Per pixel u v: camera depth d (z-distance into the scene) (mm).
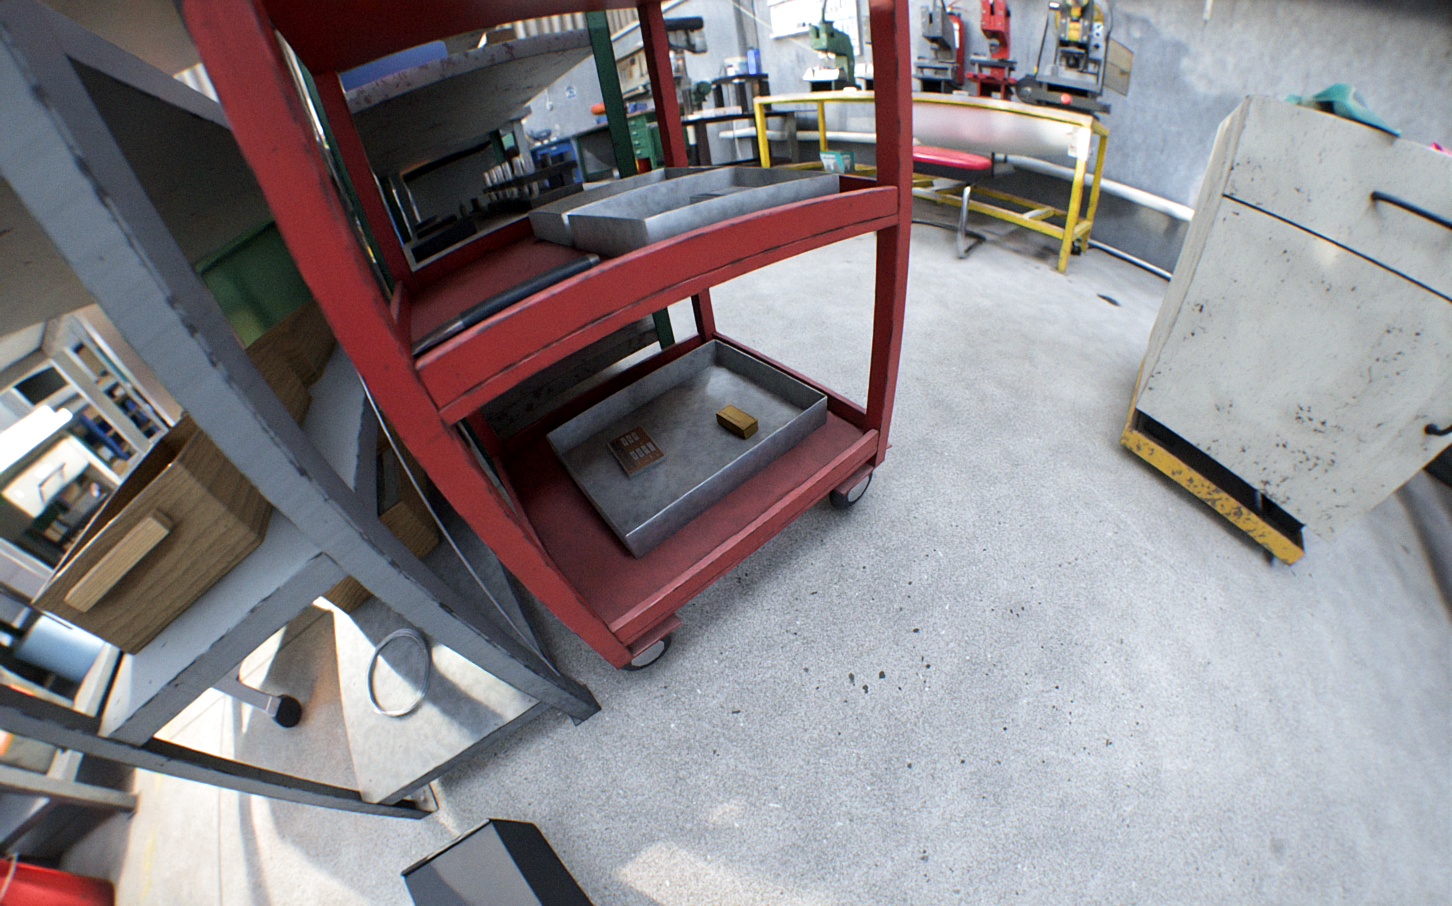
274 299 552
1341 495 267
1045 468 730
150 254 60
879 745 458
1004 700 461
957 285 1337
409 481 624
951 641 541
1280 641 334
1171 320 506
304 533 174
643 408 715
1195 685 364
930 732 456
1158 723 353
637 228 272
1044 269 1471
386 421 764
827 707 508
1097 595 528
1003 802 361
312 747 436
